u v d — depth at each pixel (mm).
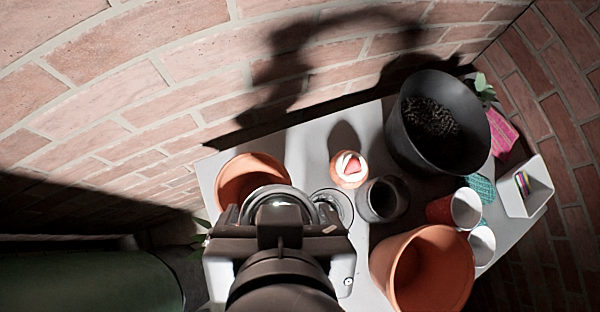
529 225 480
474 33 467
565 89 390
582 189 403
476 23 425
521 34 450
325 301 97
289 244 153
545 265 550
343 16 301
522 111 537
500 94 595
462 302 281
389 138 463
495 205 486
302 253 143
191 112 381
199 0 197
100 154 349
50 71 167
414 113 472
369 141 497
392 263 293
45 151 259
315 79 445
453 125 475
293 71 390
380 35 374
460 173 365
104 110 264
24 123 194
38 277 259
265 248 152
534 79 465
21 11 103
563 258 480
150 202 729
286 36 304
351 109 515
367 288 413
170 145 447
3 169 225
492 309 838
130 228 959
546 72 425
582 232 413
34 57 142
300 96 492
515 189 435
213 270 142
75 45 162
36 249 549
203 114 403
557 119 435
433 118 461
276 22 272
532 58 447
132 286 483
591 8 265
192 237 702
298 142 482
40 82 167
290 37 309
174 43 234
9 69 133
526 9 426
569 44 339
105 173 414
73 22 141
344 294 160
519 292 672
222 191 353
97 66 199
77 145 293
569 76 369
